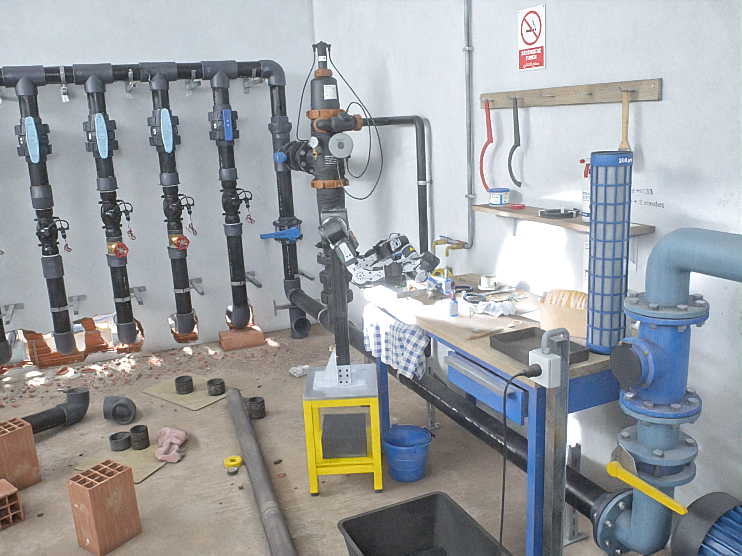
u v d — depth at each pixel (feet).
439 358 12.641
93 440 11.594
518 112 9.417
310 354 15.428
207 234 16.145
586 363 6.841
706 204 6.779
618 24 7.503
